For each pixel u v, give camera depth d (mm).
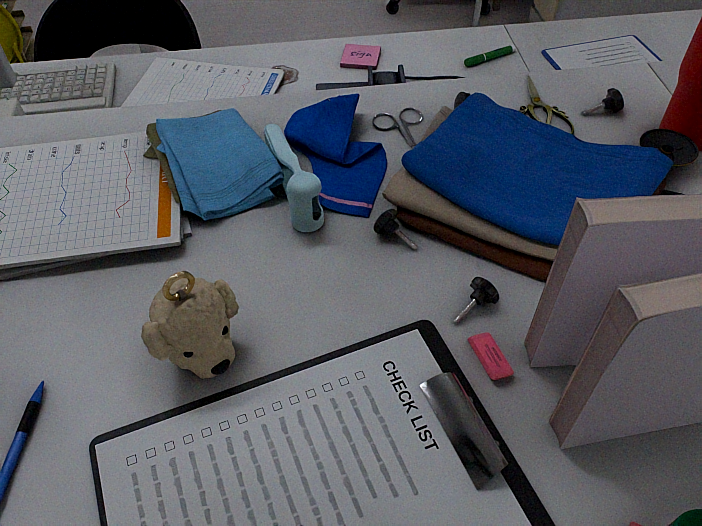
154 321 516
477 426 517
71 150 746
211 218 688
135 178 714
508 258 645
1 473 504
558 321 518
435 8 3061
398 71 1210
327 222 692
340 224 690
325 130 760
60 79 1262
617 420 499
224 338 552
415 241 673
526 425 536
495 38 1395
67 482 508
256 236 679
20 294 631
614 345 412
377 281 638
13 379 569
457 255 660
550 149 754
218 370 544
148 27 1629
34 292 633
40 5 3111
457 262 654
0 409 550
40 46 1559
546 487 502
